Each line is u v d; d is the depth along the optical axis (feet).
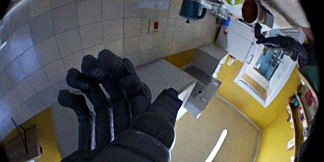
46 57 0.781
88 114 0.218
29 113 0.746
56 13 0.604
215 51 3.729
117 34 1.389
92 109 1.270
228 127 6.090
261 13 0.463
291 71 2.340
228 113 7.083
